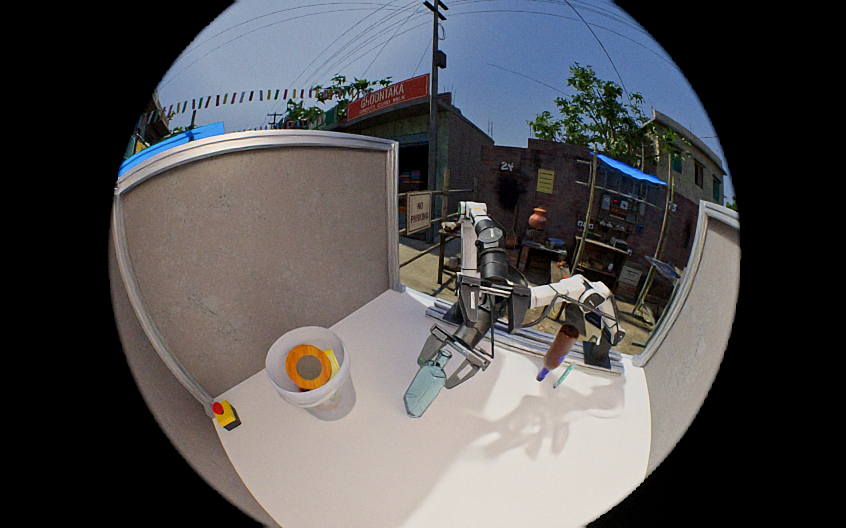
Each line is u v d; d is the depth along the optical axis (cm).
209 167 22.4
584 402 33.9
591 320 175.6
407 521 10.5
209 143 18.6
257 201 37.3
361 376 50.0
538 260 325.6
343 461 24.2
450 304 81.0
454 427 36.0
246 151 30.0
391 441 31.8
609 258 250.1
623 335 36.2
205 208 24.6
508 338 61.3
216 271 29.9
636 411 19.6
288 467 17.0
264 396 34.0
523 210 328.8
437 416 39.3
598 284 38.0
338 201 60.7
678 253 137.2
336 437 30.1
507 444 29.2
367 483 19.8
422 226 235.9
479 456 27.4
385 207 81.5
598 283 38.3
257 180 35.6
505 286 34.4
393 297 91.1
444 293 251.5
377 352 59.8
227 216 30.7
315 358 33.7
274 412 30.7
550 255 322.2
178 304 18.7
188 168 17.0
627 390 29.4
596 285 38.0
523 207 327.2
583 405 33.1
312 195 51.7
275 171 39.3
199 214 23.3
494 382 48.7
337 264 66.8
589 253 273.8
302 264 54.2
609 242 244.1
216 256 29.5
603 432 21.0
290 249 49.5
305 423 31.3
